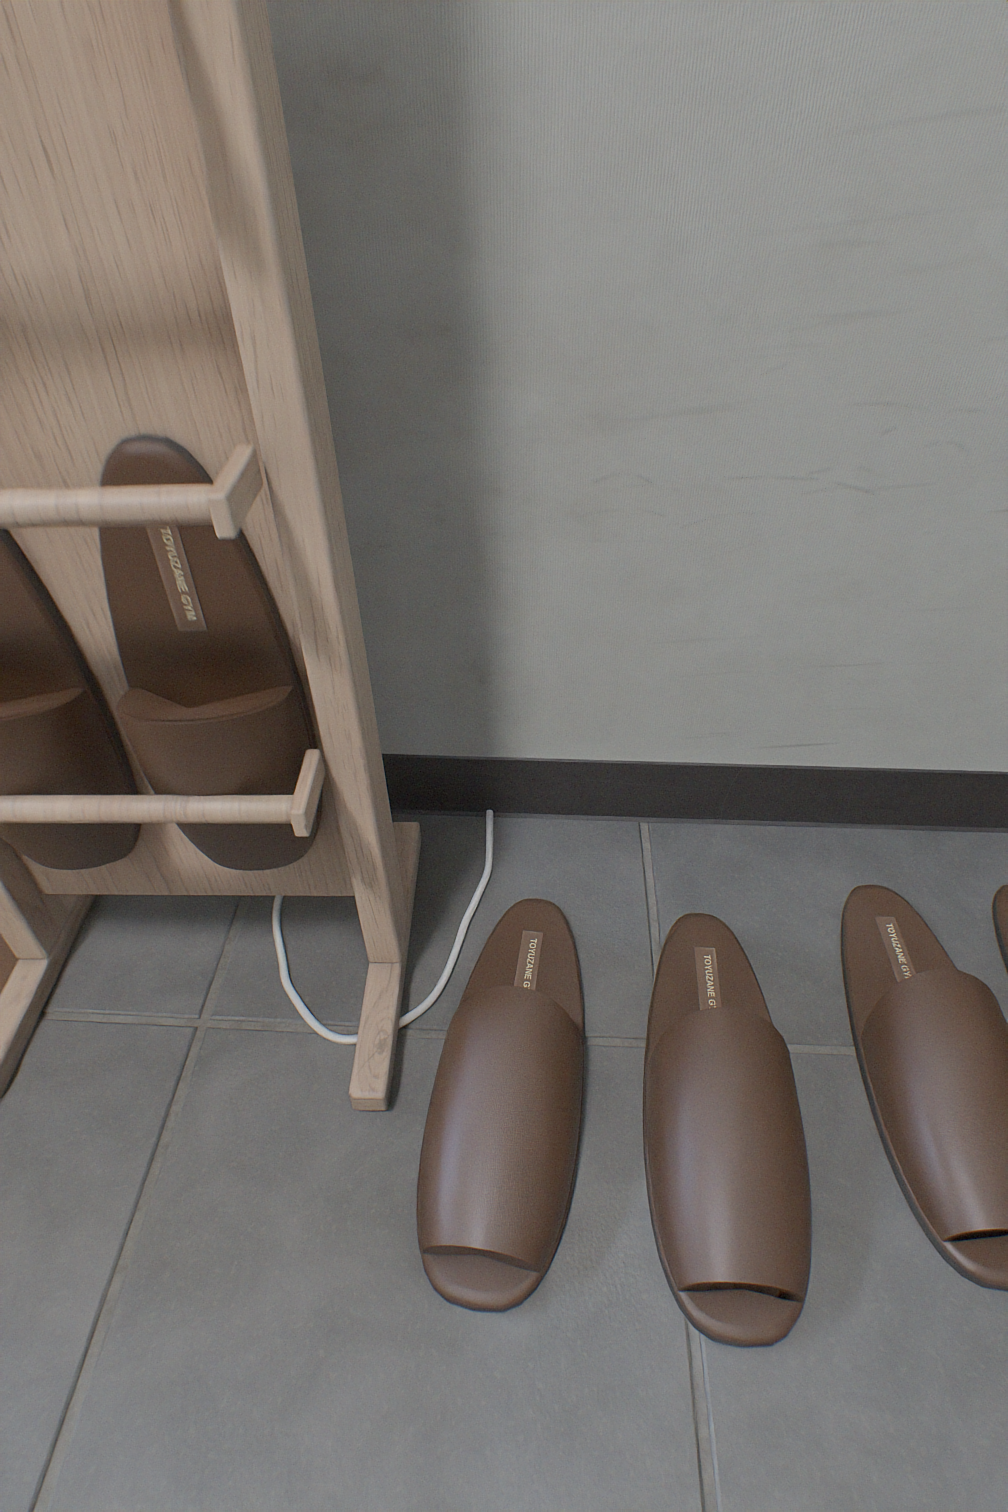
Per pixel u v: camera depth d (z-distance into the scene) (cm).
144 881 56.1
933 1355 42.6
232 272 30.3
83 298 33.2
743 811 69.2
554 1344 43.2
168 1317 44.2
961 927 61.9
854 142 40.4
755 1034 49.6
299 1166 49.9
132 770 49.6
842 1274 45.4
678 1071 49.0
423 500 53.5
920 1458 39.6
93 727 45.1
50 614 41.8
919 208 42.0
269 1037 56.1
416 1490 39.0
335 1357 42.9
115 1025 56.8
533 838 68.8
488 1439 40.4
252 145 27.8
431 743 66.6
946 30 37.6
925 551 53.9
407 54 39.2
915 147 40.4
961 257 43.3
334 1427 40.7
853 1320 43.8
